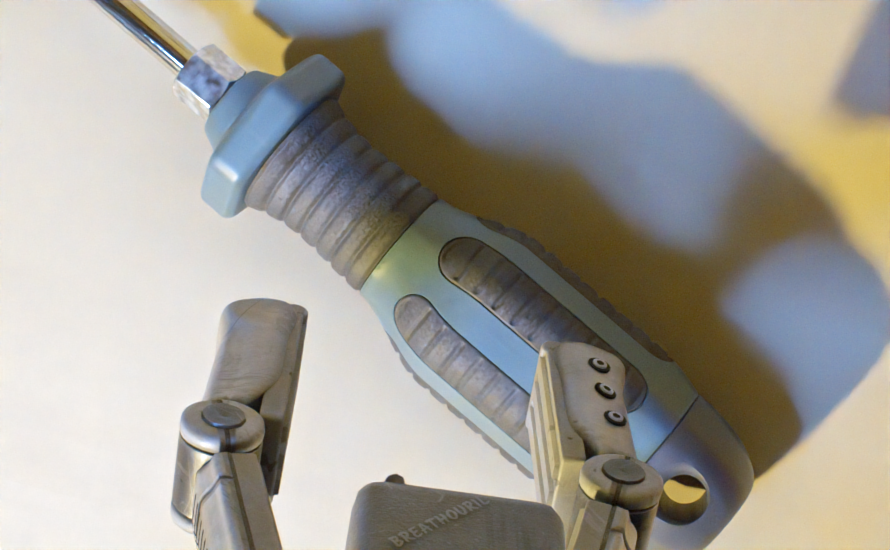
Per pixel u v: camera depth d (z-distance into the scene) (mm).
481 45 372
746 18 366
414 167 374
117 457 382
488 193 372
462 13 372
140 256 381
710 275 368
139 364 381
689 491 370
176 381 381
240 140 347
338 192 350
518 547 213
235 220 378
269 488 294
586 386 310
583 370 314
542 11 370
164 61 361
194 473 283
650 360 348
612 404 308
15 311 384
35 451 384
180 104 379
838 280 365
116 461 382
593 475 287
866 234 364
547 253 354
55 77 381
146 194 380
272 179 351
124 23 361
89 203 381
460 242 348
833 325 366
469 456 374
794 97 365
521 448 348
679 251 369
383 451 376
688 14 367
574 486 294
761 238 367
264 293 378
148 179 380
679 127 368
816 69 364
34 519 385
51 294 383
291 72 351
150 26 360
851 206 365
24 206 383
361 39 374
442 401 356
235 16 377
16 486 385
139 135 380
